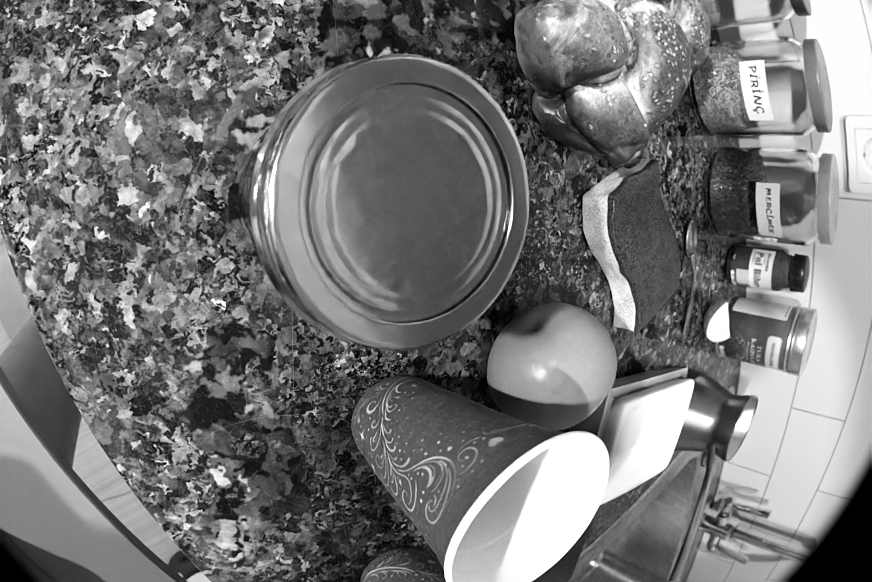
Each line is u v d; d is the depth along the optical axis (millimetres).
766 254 387
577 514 165
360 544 233
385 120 128
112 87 158
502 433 156
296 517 212
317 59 201
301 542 214
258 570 201
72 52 146
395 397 208
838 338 362
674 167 355
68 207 153
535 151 269
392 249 132
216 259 187
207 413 188
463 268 145
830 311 371
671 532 546
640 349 350
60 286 152
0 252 747
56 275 151
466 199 143
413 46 224
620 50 214
